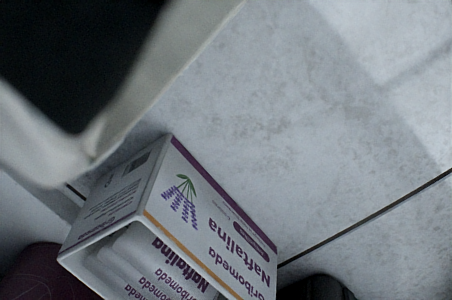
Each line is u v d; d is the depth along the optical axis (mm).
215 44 204
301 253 280
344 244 270
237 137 233
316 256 279
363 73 203
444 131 216
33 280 243
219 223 231
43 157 61
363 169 236
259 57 205
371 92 209
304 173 242
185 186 220
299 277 293
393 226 257
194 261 197
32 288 238
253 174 246
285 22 194
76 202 275
